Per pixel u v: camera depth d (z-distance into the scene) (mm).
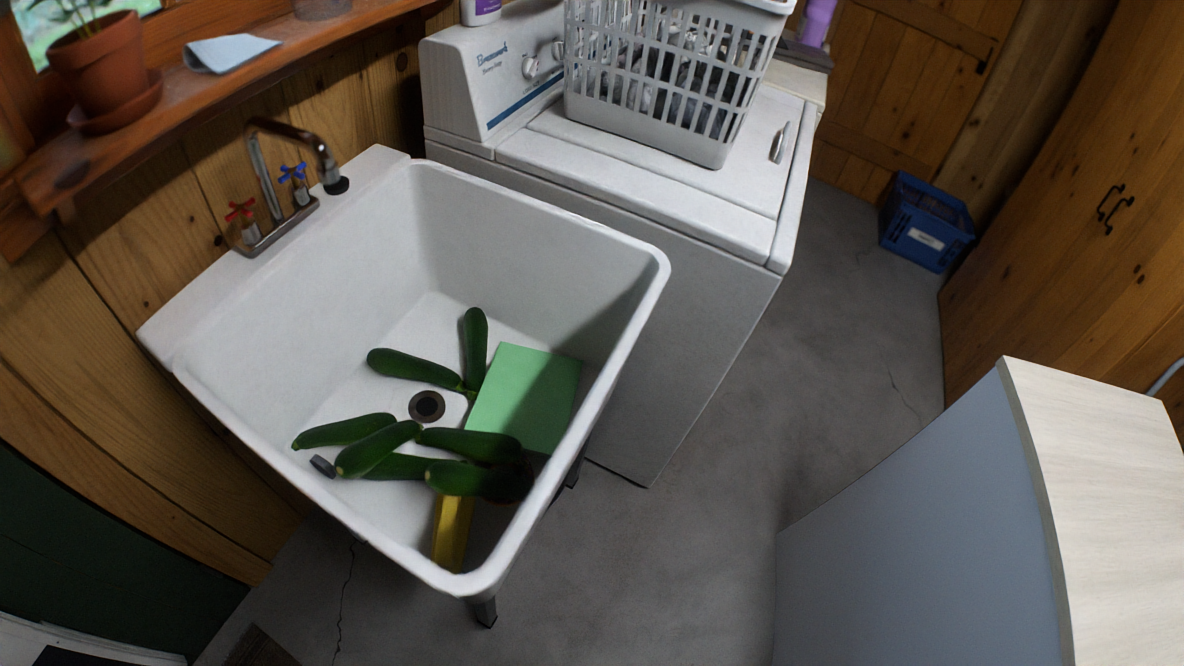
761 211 730
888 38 1832
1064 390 546
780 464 1414
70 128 397
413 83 943
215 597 935
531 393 894
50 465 488
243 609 1038
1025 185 1393
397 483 789
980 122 1767
